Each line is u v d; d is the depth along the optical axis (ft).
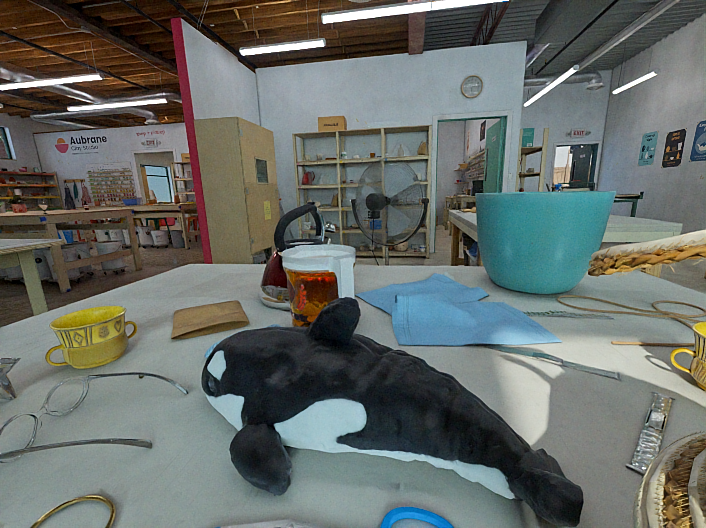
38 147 30.956
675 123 19.604
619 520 0.806
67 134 30.109
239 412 1.073
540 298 2.412
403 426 0.920
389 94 16.058
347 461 1.008
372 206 9.064
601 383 1.362
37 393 1.415
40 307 5.326
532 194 2.195
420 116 16.047
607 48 20.628
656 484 0.482
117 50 17.393
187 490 0.926
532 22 18.046
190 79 11.912
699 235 0.402
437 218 29.945
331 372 1.032
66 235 21.478
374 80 16.028
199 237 27.278
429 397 0.958
